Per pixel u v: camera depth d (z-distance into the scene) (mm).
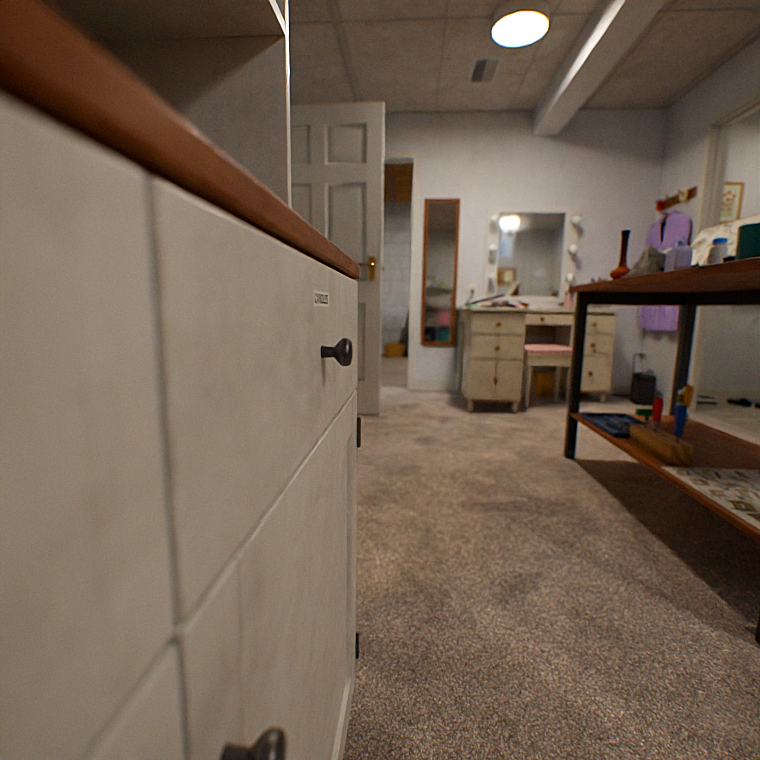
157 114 143
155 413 150
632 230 3783
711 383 3931
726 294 1844
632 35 2353
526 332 3966
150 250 151
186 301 169
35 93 101
